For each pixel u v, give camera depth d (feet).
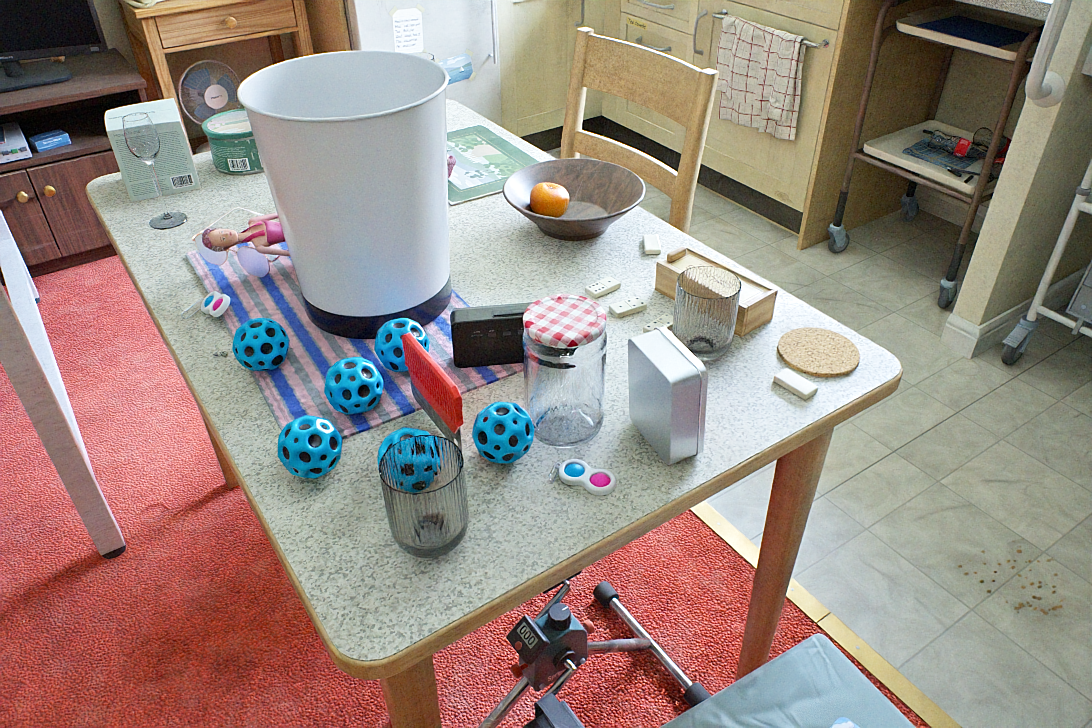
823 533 5.759
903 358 7.369
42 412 4.874
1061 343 7.522
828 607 5.268
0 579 5.529
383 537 2.629
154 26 8.118
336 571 2.523
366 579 2.497
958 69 8.783
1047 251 7.256
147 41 8.156
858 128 8.003
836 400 3.146
